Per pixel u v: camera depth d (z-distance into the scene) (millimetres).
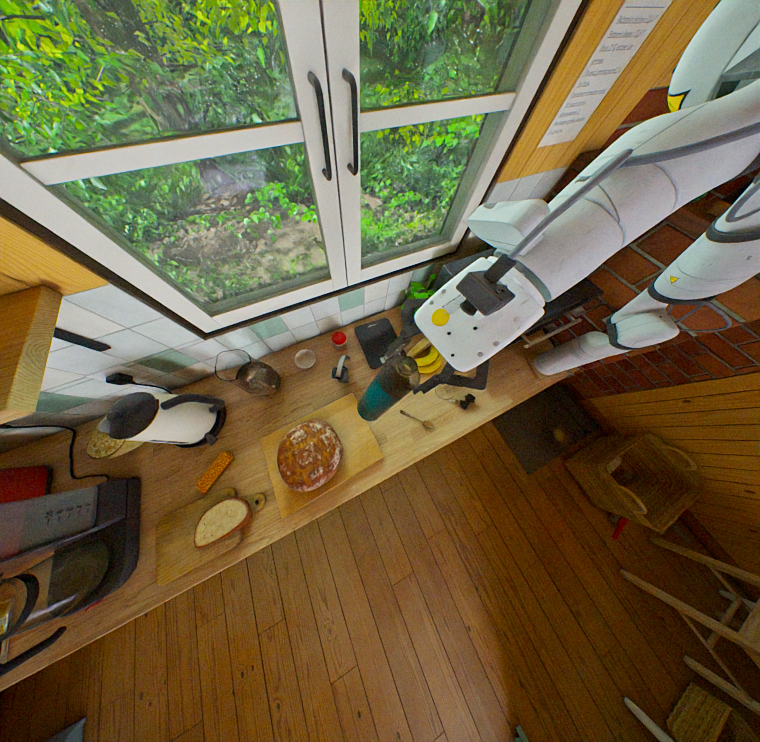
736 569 955
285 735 910
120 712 927
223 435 630
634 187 118
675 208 123
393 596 1115
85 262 321
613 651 1035
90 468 584
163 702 943
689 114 104
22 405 241
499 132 421
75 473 578
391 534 1233
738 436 969
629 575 1134
